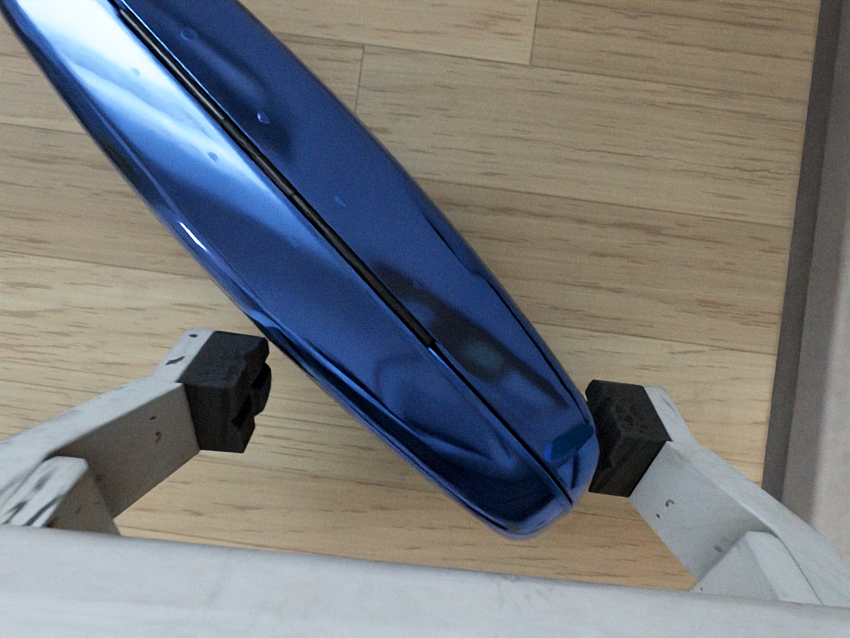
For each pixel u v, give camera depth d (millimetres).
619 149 138
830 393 198
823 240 211
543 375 71
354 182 71
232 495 137
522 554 137
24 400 138
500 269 138
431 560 137
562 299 138
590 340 138
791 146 138
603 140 138
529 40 139
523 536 73
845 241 200
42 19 69
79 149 139
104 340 138
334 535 137
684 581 136
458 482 68
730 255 138
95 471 67
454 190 138
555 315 138
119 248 139
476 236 138
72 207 139
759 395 137
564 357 137
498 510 69
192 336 84
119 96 68
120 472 71
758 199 138
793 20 139
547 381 71
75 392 138
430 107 139
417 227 72
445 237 73
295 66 74
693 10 139
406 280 69
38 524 52
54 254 139
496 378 69
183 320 138
